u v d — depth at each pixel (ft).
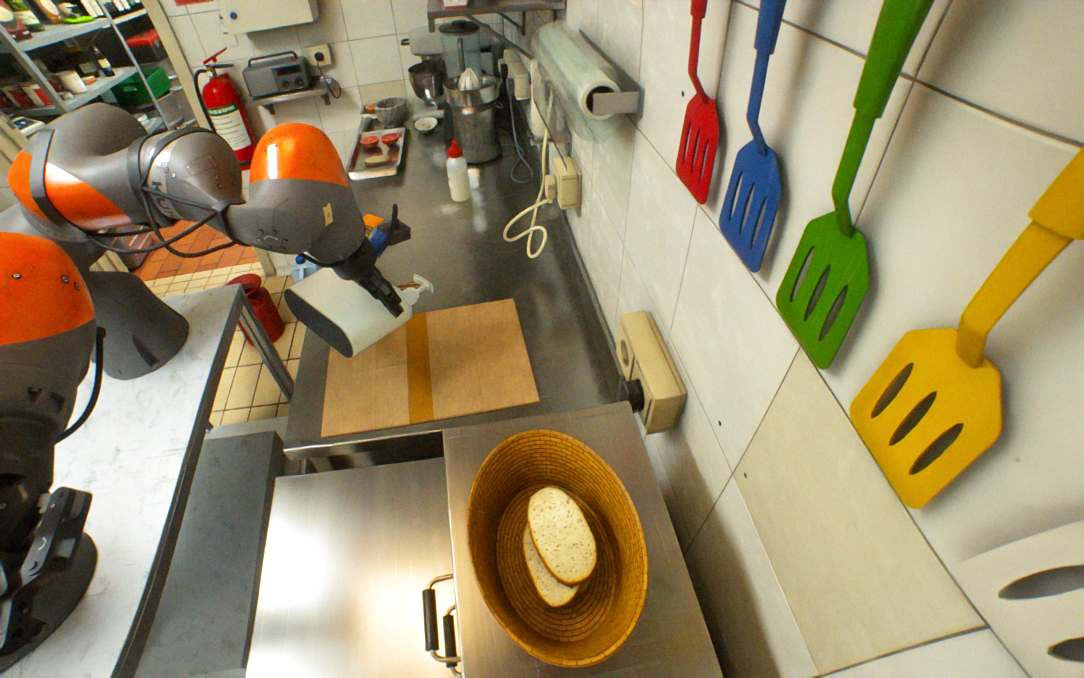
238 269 8.795
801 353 1.176
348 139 7.234
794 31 0.981
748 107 1.071
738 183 1.299
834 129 0.930
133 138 2.254
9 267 1.220
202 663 3.556
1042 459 0.600
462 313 3.694
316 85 6.326
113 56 11.164
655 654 1.265
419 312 3.736
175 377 3.591
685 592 1.388
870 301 0.910
